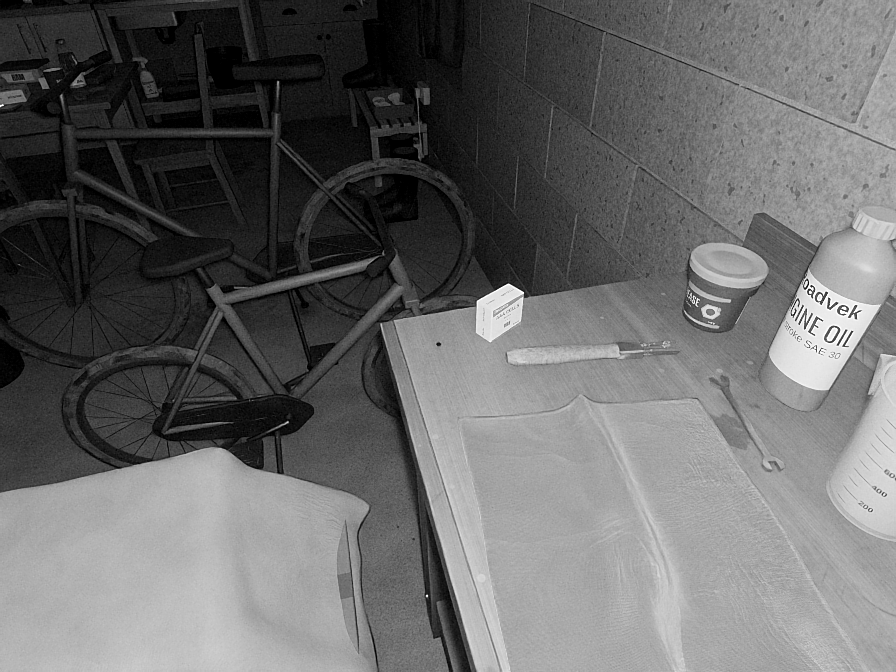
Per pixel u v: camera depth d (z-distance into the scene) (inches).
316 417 70.83
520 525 20.55
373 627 50.33
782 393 25.02
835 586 18.49
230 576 32.22
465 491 21.79
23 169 138.70
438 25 83.85
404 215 111.86
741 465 22.53
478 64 80.39
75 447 67.20
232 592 31.51
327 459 65.54
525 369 27.31
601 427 23.26
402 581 53.75
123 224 65.52
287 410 59.48
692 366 27.33
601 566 19.09
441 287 84.65
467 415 24.96
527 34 62.35
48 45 130.48
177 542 33.15
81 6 126.34
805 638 17.02
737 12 32.50
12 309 90.32
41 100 50.40
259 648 30.22
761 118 32.27
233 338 83.63
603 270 54.64
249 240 107.36
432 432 24.20
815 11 27.54
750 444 23.42
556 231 63.99
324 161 138.69
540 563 19.34
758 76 31.90
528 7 60.61
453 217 111.92
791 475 22.12
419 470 22.97
